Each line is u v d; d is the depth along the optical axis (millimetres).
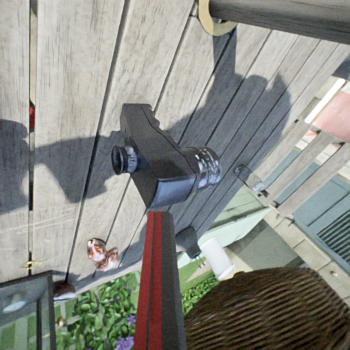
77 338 1222
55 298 439
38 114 209
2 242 302
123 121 230
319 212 2314
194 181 156
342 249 2135
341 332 194
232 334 213
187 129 340
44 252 367
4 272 349
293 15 151
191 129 344
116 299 1463
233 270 5263
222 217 1798
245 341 205
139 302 53
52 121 221
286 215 920
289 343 196
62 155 254
